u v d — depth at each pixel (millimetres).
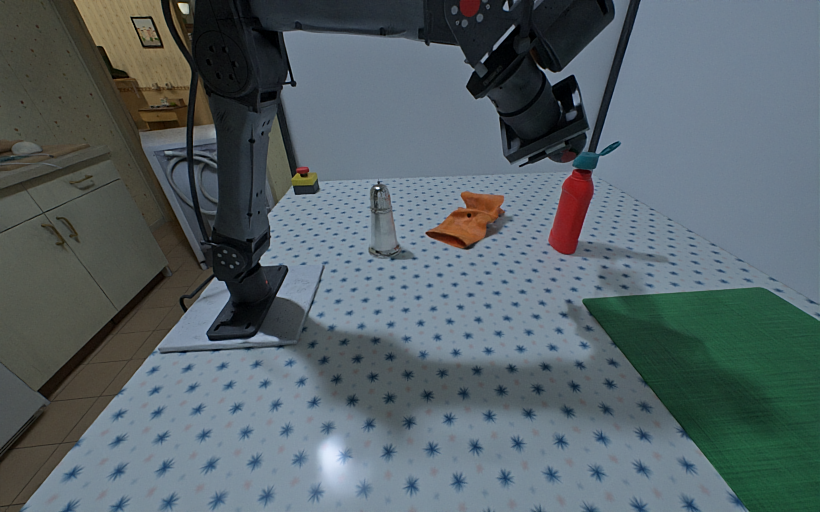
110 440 356
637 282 583
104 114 2366
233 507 300
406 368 431
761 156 595
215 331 471
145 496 309
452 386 406
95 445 352
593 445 340
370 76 950
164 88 3981
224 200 414
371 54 919
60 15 2059
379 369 430
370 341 474
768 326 480
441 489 309
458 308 533
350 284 597
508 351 452
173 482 319
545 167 1140
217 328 484
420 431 357
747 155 618
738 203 639
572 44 290
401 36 307
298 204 942
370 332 490
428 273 622
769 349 443
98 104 2322
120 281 1731
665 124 806
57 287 1404
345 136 1043
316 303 552
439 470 323
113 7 3512
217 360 450
